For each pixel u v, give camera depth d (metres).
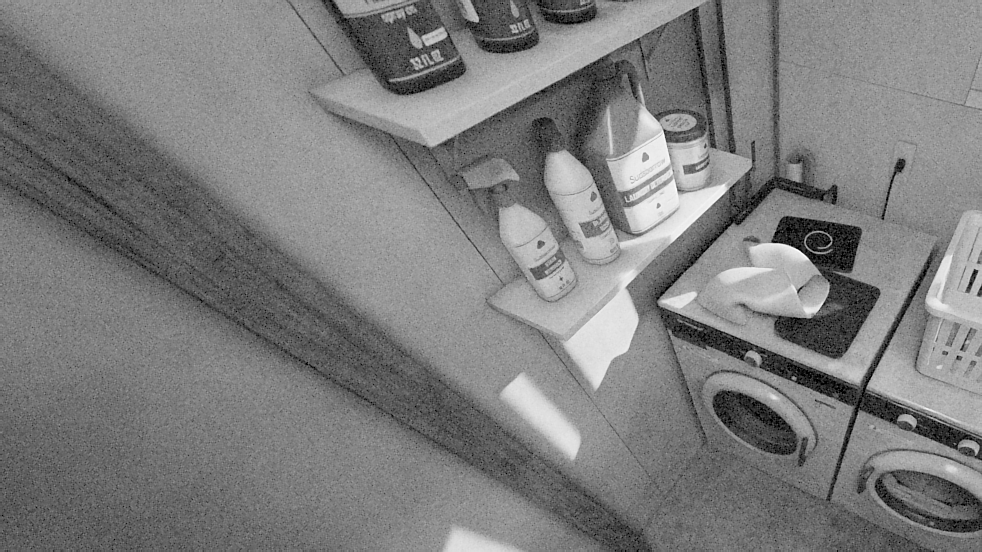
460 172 0.571
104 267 0.421
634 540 1.621
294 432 0.612
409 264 0.652
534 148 0.747
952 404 1.042
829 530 1.882
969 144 1.209
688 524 1.877
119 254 0.425
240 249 0.441
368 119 0.478
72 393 0.435
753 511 1.916
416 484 0.815
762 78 1.255
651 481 1.725
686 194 0.969
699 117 0.907
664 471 1.796
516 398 0.941
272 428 0.588
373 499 0.753
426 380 0.668
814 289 1.176
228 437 0.552
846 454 1.442
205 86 0.429
